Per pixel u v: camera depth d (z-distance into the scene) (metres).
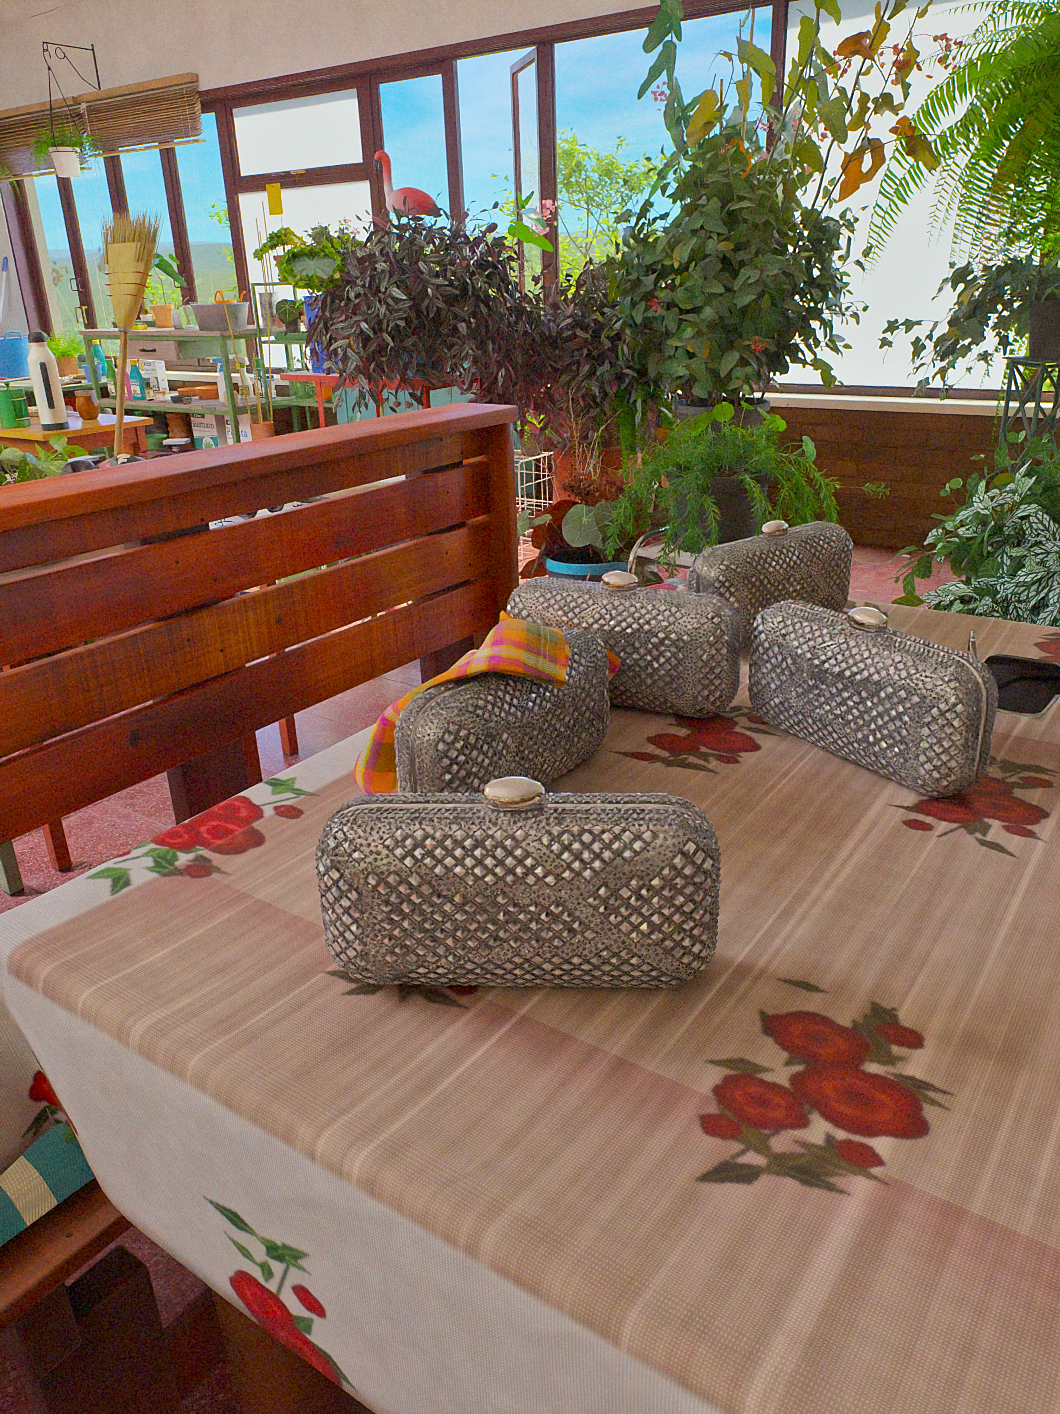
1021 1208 0.397
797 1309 0.360
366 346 3.001
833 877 0.613
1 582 1.092
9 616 1.095
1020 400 2.395
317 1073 0.472
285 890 0.620
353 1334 0.469
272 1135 0.450
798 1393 0.330
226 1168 0.488
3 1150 0.623
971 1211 0.396
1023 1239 0.385
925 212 3.862
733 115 3.720
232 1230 0.507
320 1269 0.467
